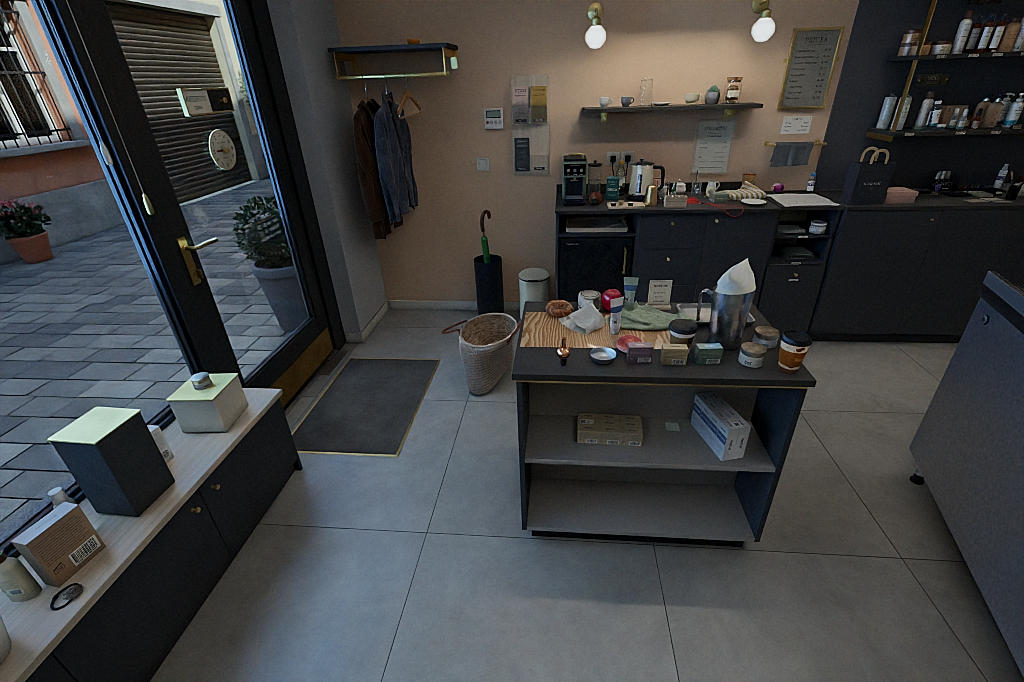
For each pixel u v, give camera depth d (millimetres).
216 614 1660
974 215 2688
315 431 2515
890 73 2783
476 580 1742
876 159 2721
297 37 2498
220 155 2150
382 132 2727
